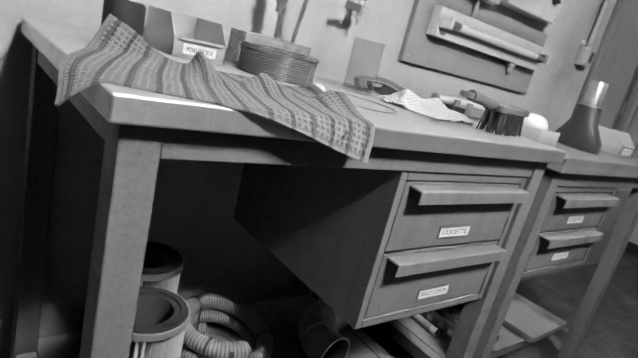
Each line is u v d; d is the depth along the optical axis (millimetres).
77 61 537
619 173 1326
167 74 610
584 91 2307
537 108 2116
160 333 759
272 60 899
